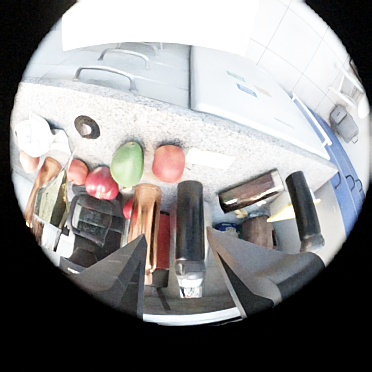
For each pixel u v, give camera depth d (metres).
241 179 0.406
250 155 0.339
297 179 0.376
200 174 0.386
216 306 0.309
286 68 1.012
